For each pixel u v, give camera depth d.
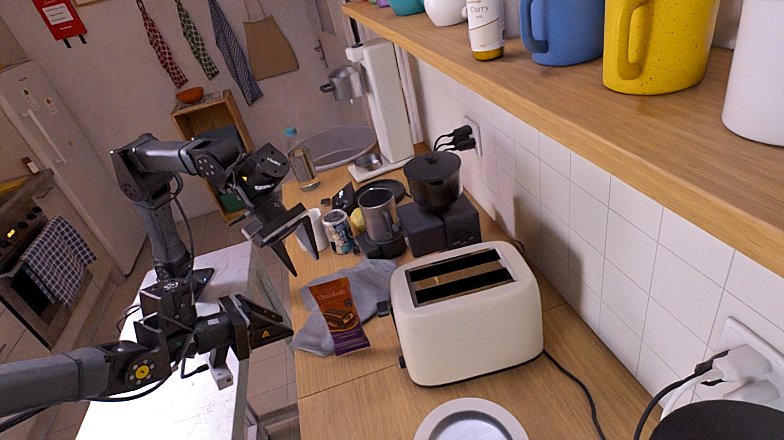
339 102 3.267
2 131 2.400
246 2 2.970
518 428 0.644
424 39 0.718
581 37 0.441
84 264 2.535
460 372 0.781
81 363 0.543
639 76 0.353
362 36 2.418
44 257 2.198
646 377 0.709
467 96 1.101
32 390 0.499
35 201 2.396
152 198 0.926
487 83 0.482
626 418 0.691
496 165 1.056
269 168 0.732
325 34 2.848
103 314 2.762
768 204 0.224
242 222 3.384
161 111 3.178
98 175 3.028
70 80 2.941
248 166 0.734
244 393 0.903
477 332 0.734
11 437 1.805
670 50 0.334
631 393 0.722
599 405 0.717
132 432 0.830
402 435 0.746
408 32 0.795
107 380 0.568
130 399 0.629
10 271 1.981
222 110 3.264
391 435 0.750
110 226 2.971
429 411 0.772
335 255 1.223
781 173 0.242
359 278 1.085
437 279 0.771
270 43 3.090
